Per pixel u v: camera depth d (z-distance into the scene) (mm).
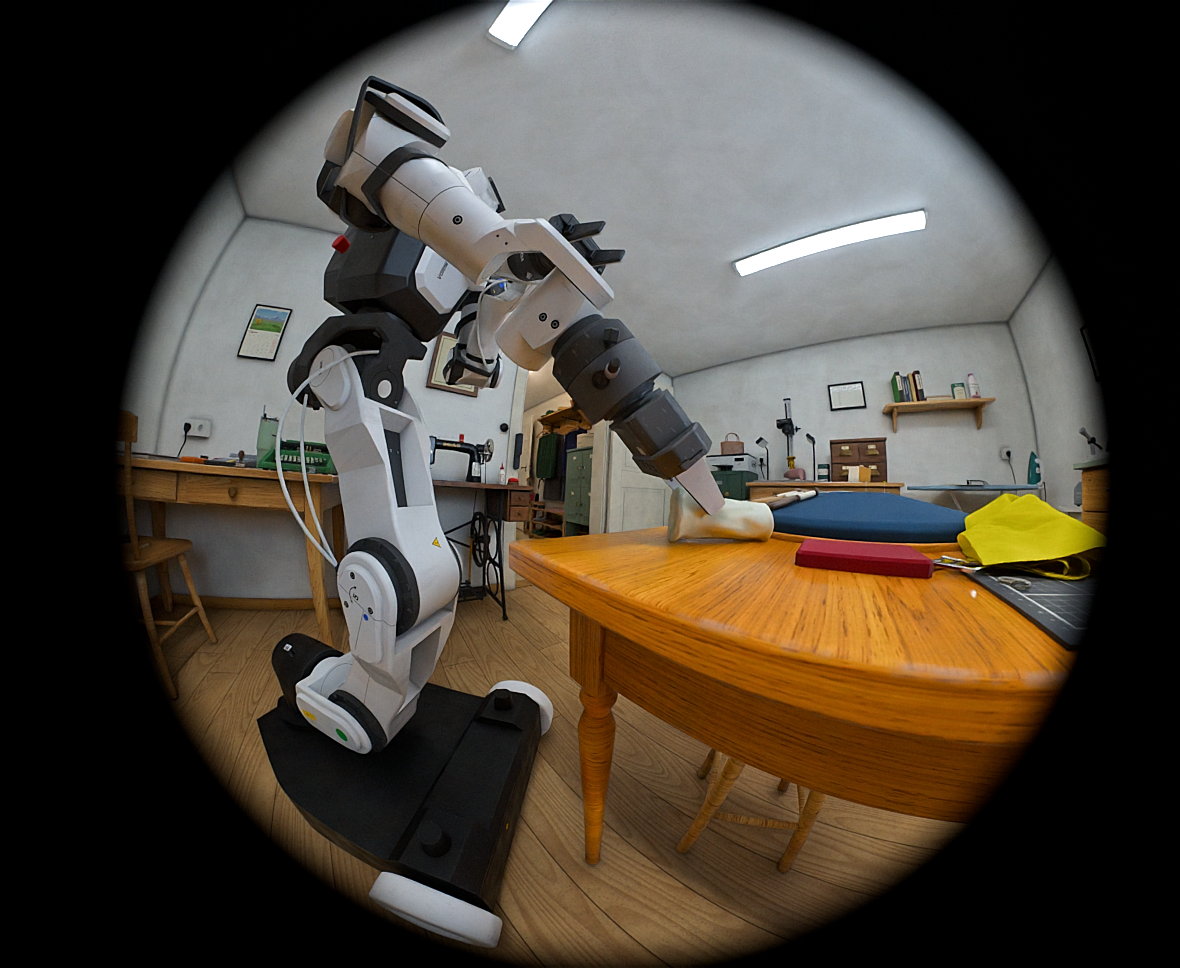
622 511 2403
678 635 99
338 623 812
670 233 1148
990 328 726
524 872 167
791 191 705
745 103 362
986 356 808
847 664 53
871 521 194
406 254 262
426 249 282
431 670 353
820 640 66
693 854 213
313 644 318
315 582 576
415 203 114
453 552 377
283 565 745
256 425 651
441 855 111
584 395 226
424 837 119
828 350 1886
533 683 800
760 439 1951
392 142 74
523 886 138
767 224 947
